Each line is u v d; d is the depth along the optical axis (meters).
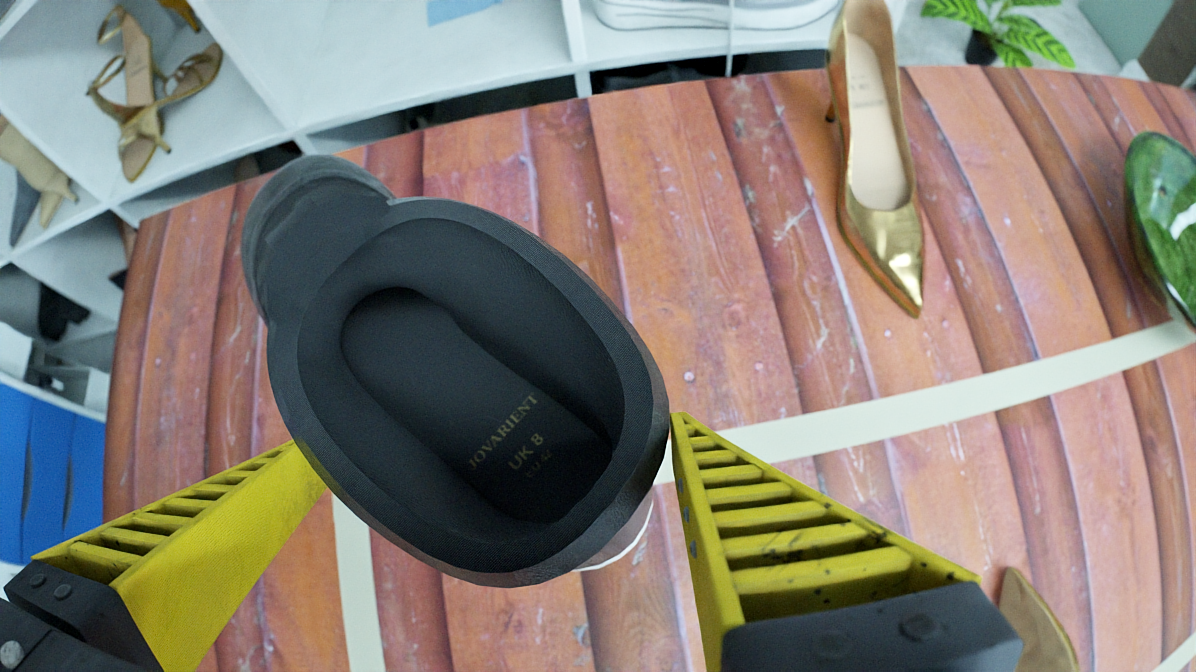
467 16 0.625
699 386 0.436
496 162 0.527
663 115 0.532
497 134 0.539
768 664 0.052
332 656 0.378
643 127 0.528
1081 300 0.431
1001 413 0.404
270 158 1.035
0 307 0.777
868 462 0.403
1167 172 0.410
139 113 0.516
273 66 0.530
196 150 0.598
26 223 0.610
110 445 0.456
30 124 0.419
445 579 0.397
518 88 0.945
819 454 0.409
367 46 0.625
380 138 0.856
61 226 0.601
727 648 0.057
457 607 0.389
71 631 0.052
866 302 0.449
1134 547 0.343
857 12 0.413
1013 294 0.439
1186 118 0.506
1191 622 0.295
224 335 0.487
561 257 0.144
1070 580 0.346
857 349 0.435
